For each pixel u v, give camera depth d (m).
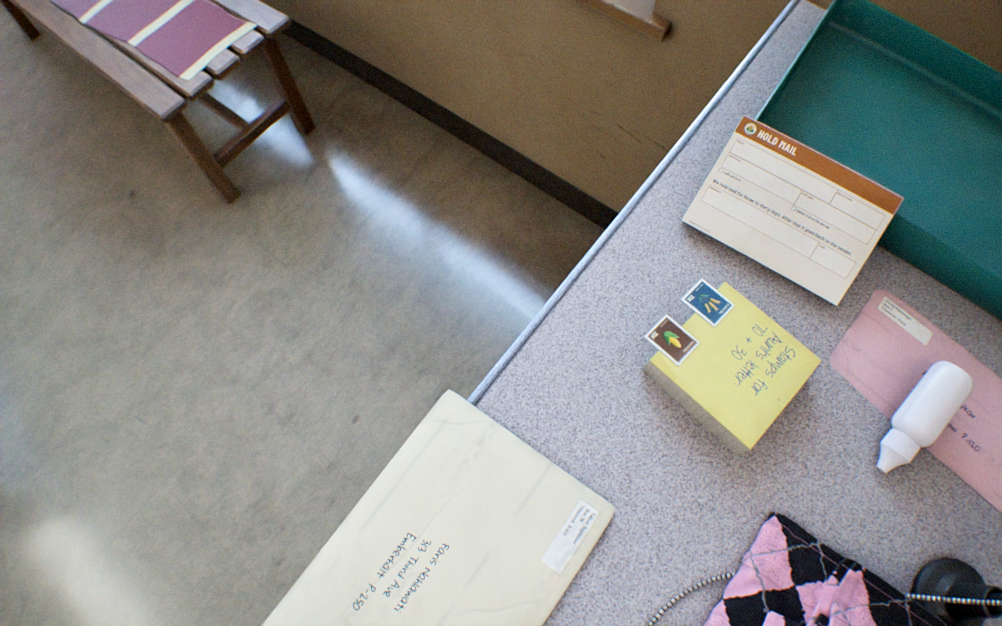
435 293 1.507
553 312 0.443
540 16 1.127
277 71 1.486
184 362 1.432
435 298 1.501
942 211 0.477
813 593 0.347
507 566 0.365
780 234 0.441
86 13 1.361
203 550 1.243
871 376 0.417
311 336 1.460
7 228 1.615
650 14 0.950
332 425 1.364
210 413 1.377
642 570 0.366
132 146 1.733
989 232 0.468
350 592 0.358
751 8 0.829
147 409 1.380
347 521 0.377
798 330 0.435
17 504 1.274
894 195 0.413
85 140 1.751
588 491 0.384
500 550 0.369
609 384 0.419
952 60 0.520
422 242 1.573
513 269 1.535
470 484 0.386
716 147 0.509
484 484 0.386
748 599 0.342
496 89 1.415
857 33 0.565
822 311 0.442
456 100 1.573
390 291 1.511
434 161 1.687
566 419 0.409
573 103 1.271
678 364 0.397
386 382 1.407
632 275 0.456
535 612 0.353
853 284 0.451
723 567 0.366
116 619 1.174
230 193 1.605
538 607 0.355
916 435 0.370
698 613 0.354
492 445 0.397
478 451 0.395
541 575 0.362
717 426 0.388
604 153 1.337
